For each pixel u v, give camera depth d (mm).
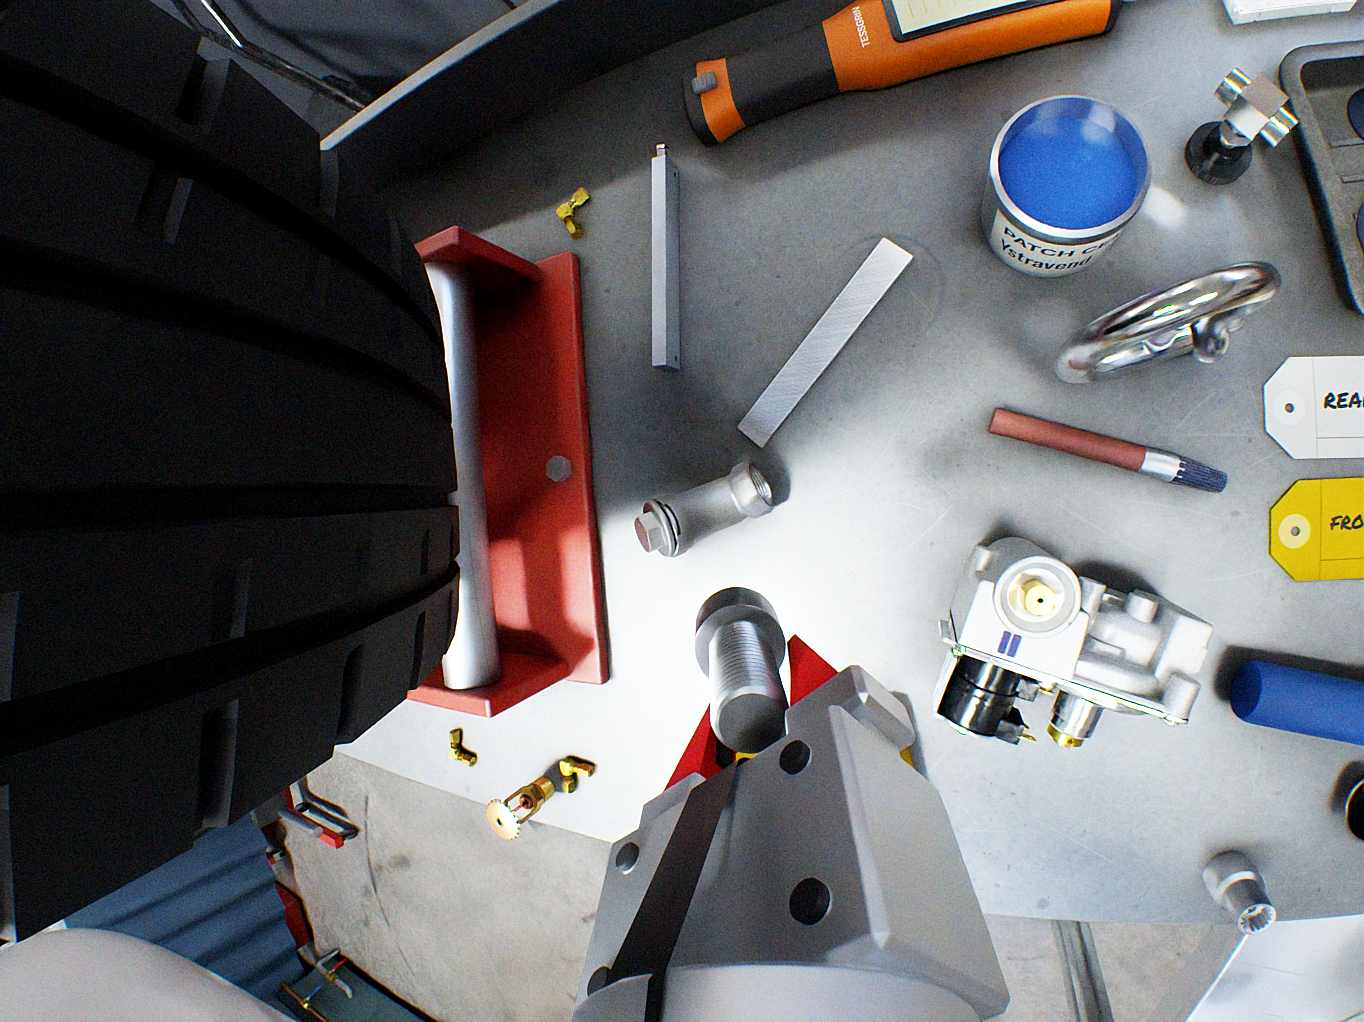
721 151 349
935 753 307
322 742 115
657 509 310
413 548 166
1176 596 248
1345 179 188
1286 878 213
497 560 437
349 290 134
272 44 1449
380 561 143
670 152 366
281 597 104
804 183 326
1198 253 233
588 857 1538
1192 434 242
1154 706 200
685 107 322
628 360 388
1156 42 228
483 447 438
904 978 54
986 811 294
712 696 132
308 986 2107
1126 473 258
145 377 75
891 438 313
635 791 403
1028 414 279
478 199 448
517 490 424
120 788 66
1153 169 239
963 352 292
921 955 55
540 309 406
